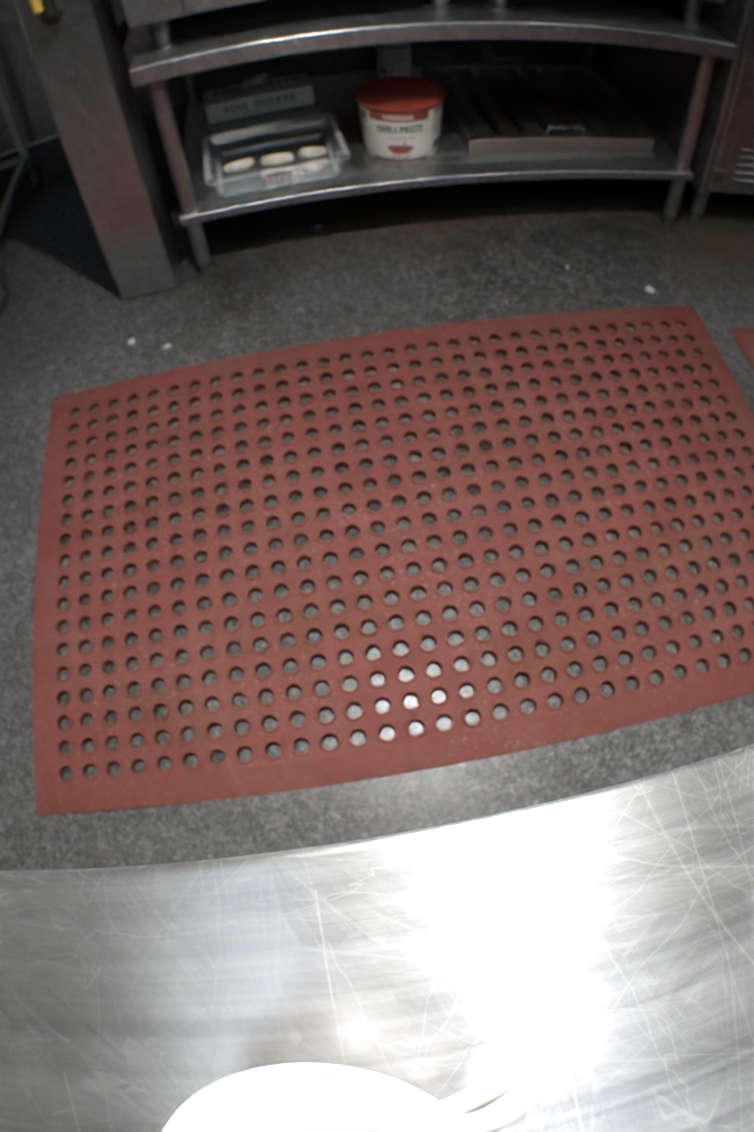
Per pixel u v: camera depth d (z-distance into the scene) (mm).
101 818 1079
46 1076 205
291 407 1403
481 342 1456
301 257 1625
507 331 1470
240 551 1268
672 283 1551
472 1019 217
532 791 1073
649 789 251
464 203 1701
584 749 1096
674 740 1090
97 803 1086
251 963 230
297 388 1424
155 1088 206
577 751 1096
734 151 1387
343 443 1356
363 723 1125
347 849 248
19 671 1197
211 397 1432
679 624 1166
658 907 230
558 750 1099
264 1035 217
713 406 1367
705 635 1154
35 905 239
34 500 1358
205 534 1300
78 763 1110
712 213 1691
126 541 1289
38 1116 196
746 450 1330
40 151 1833
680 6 1197
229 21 1131
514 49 1799
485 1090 171
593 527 1256
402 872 244
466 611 1199
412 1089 156
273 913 238
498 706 1135
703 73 1199
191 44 1080
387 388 1412
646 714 1109
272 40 1057
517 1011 217
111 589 1247
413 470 1323
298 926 236
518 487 1297
